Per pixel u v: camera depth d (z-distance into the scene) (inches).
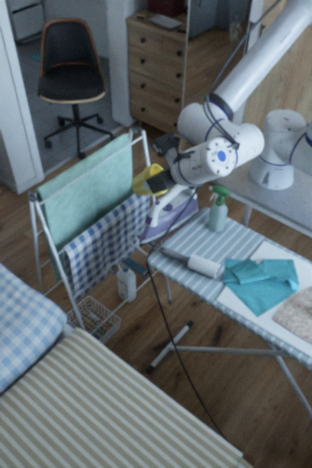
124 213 72.29
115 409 56.01
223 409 80.76
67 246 65.21
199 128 48.48
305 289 56.86
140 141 139.27
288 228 113.60
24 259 104.66
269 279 57.62
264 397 82.48
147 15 120.94
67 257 68.03
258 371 86.07
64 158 132.38
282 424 79.09
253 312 54.35
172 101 126.27
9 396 57.45
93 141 138.78
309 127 62.72
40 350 62.76
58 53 125.86
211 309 95.87
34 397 56.88
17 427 54.22
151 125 145.75
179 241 62.59
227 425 78.78
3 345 60.51
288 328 52.74
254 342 90.47
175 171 47.26
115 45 127.26
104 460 51.87
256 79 49.24
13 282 68.49
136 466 51.46
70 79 122.23
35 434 53.76
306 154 64.51
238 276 57.47
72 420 55.05
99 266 74.03
